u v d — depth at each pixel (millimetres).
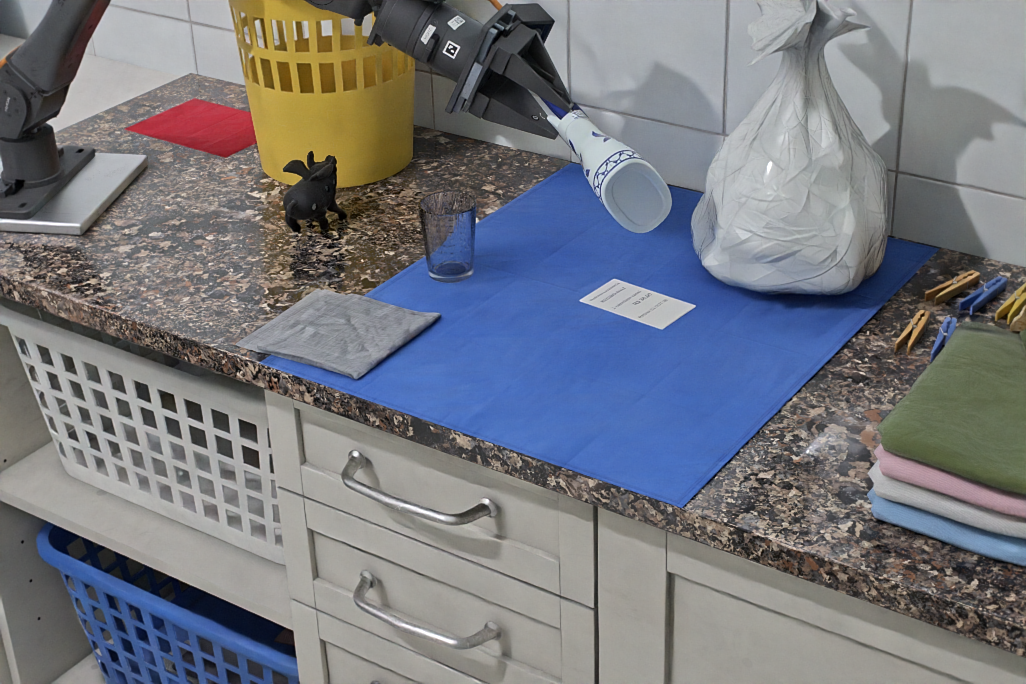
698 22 1809
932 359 1545
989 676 1301
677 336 1599
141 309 1688
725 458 1412
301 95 1868
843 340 1582
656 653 1503
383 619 1638
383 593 1707
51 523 2221
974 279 1671
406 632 1623
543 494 1499
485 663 1648
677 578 1459
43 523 2228
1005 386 1364
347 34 2107
